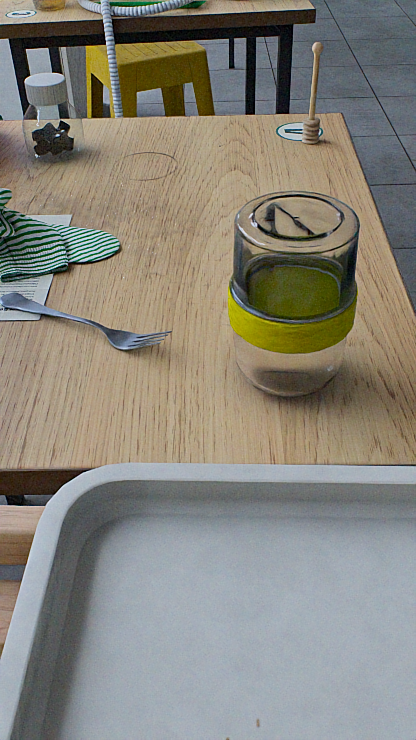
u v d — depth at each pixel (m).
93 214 0.717
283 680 0.303
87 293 0.609
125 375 0.526
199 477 0.363
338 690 0.299
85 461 0.461
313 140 0.832
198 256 0.650
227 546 0.355
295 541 0.357
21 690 0.282
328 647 0.313
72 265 0.644
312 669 0.306
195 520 0.368
